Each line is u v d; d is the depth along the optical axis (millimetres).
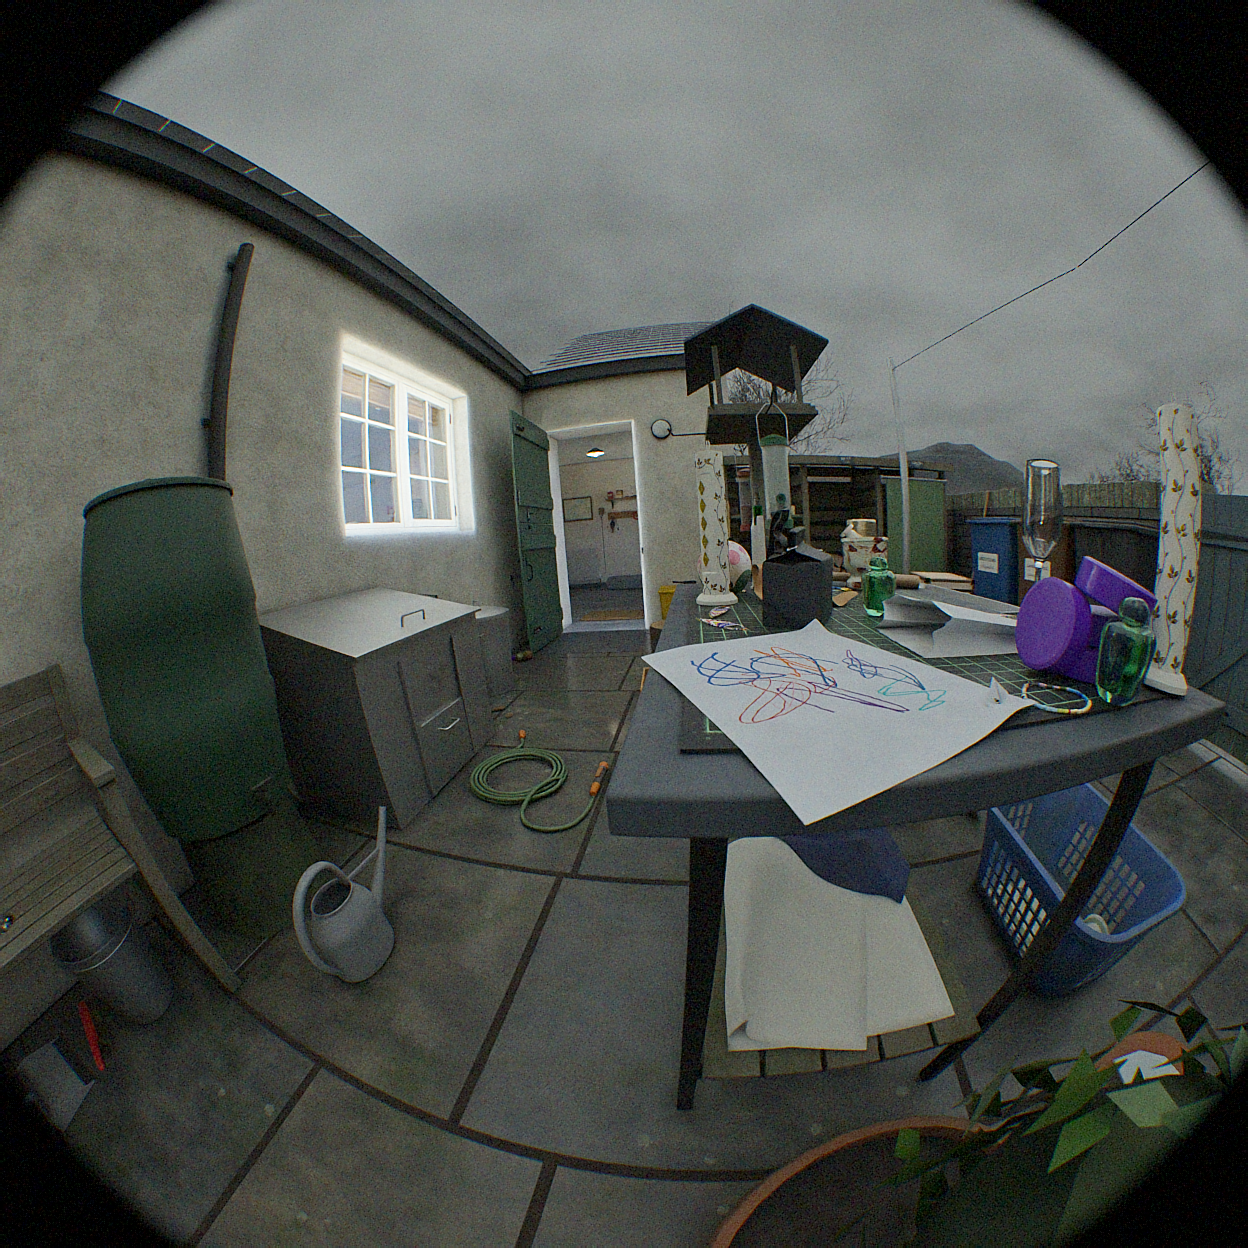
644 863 1084
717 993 474
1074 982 299
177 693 562
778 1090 410
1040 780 150
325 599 1559
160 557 518
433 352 2214
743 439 1360
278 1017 466
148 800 535
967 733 187
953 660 306
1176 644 139
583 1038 568
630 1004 646
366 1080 399
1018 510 2270
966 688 244
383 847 909
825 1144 184
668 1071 487
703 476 624
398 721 1292
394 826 1235
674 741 238
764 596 483
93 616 415
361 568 1807
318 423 1424
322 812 1287
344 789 1244
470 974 711
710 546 645
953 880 776
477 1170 272
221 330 776
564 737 1923
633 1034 574
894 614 419
